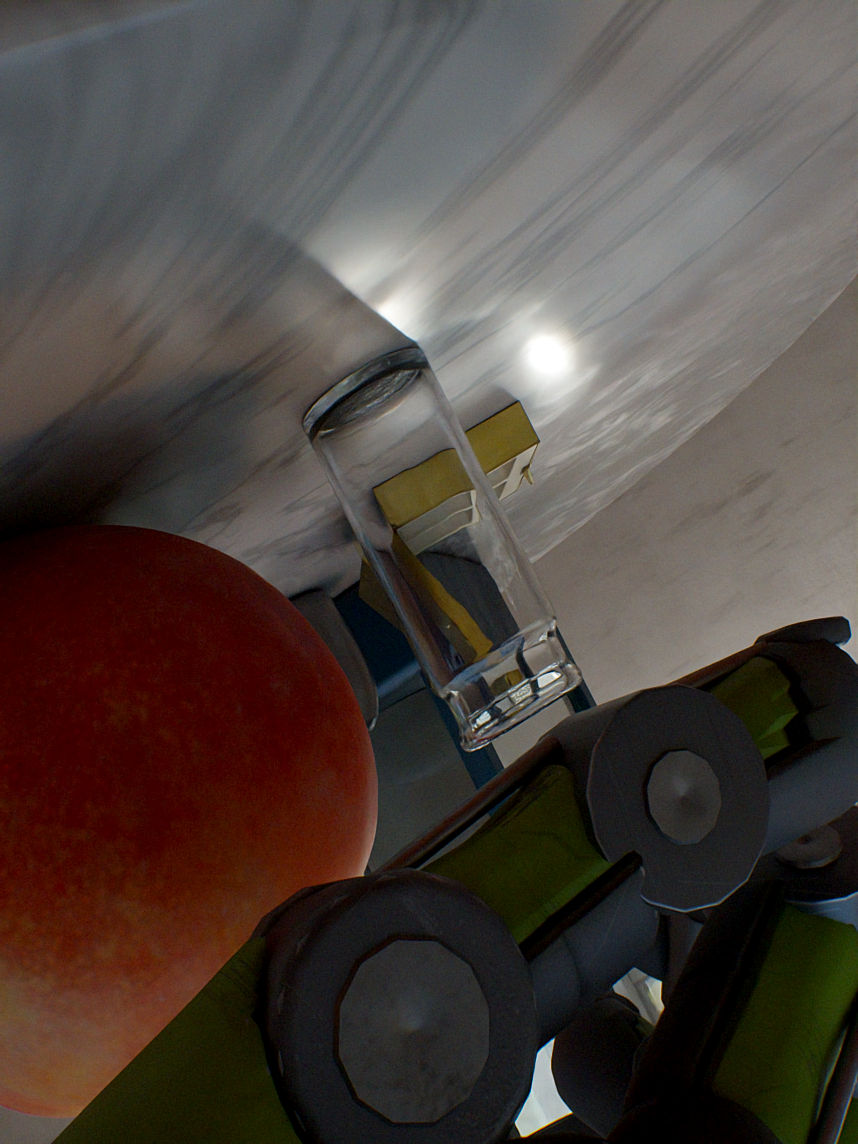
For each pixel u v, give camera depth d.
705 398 0.525
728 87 0.246
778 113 0.274
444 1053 0.125
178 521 0.293
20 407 0.201
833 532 1.421
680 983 0.149
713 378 0.497
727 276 0.371
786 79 0.259
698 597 1.455
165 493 0.272
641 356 0.399
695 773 0.139
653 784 0.138
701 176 0.282
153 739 0.209
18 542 0.233
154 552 0.227
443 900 0.128
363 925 0.125
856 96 0.293
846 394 1.418
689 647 1.457
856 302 1.415
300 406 0.270
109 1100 0.124
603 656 1.479
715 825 0.139
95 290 0.182
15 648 0.214
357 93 0.175
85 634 0.215
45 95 0.143
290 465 0.302
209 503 0.294
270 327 0.227
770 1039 0.140
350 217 0.206
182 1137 0.118
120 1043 0.210
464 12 0.172
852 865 0.155
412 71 0.178
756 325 0.454
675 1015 0.143
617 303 0.333
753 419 1.440
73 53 0.142
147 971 0.207
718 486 1.449
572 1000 0.135
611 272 0.307
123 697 0.211
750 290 0.402
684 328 0.398
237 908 0.211
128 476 0.252
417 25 0.168
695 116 0.250
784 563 1.433
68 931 0.203
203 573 0.226
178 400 0.233
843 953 0.150
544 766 0.144
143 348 0.207
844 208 0.377
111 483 0.250
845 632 0.152
